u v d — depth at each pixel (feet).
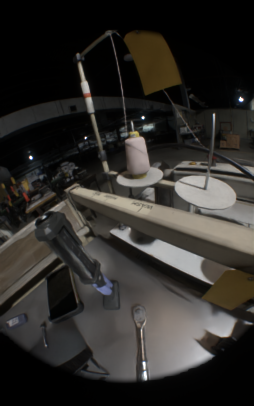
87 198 1.073
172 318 0.755
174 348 0.514
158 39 0.246
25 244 1.190
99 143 1.107
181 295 0.909
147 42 0.290
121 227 1.830
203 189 0.675
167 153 17.748
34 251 1.288
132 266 1.356
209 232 0.417
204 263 1.037
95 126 1.003
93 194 1.096
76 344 0.658
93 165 26.997
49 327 0.804
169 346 0.544
